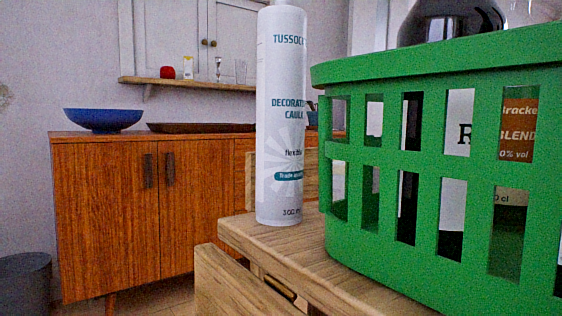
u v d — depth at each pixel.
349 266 0.236
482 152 0.159
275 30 0.310
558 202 0.137
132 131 1.485
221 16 1.837
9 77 1.322
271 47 0.313
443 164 0.175
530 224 0.146
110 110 1.209
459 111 0.219
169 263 1.336
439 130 0.175
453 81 0.167
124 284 1.242
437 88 0.174
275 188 0.328
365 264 0.224
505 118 0.299
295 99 0.321
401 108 0.193
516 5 3.997
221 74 1.875
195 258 0.341
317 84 0.240
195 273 0.343
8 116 1.334
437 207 0.180
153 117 1.665
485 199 0.160
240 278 0.279
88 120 1.206
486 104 0.156
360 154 0.219
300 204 0.344
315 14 2.199
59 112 1.432
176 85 1.617
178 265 1.360
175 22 1.695
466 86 0.162
